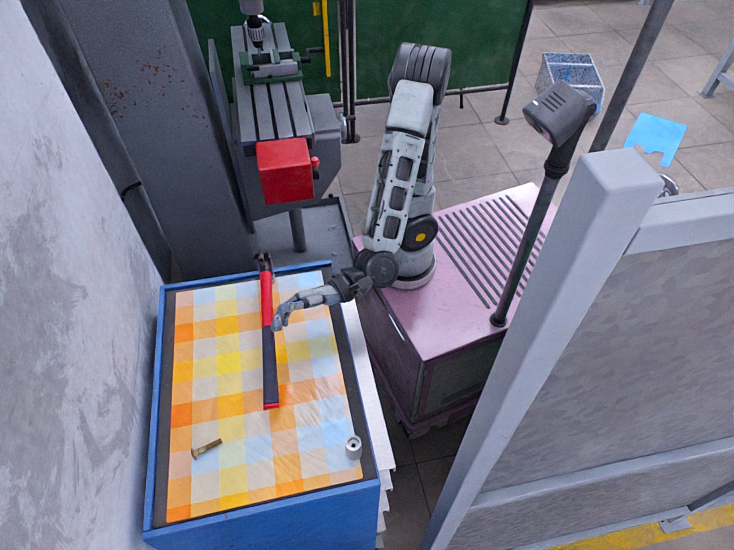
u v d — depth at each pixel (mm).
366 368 1054
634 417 748
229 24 2407
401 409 1765
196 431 933
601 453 870
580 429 737
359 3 2462
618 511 1398
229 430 935
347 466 895
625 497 1252
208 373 1009
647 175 316
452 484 818
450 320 1454
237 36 1980
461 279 1553
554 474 915
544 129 881
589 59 3270
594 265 366
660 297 470
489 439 620
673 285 458
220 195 1849
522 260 1228
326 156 1841
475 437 653
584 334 496
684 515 1610
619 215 326
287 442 922
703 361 626
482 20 2665
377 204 1027
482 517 1071
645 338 535
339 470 891
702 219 351
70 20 1318
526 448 753
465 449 709
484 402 596
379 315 1637
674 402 732
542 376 504
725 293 493
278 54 1768
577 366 554
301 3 2405
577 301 402
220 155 1731
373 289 1605
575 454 839
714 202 360
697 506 1545
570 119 864
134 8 1326
